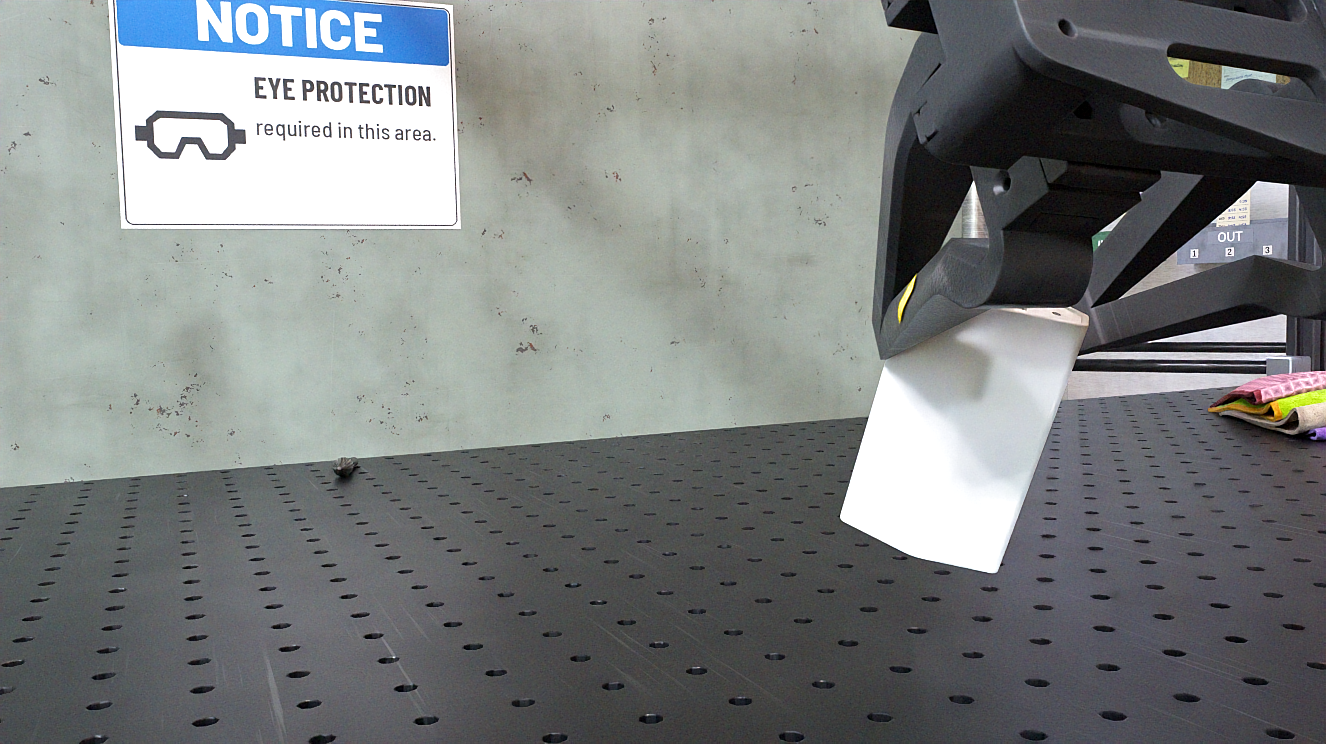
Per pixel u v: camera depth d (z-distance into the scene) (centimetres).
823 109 103.6
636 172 96.1
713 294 99.9
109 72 78.8
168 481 64.9
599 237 95.0
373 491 59.9
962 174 21.9
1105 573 39.6
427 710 28.1
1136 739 25.3
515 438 92.9
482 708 28.1
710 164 99.0
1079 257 18.6
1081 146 16.2
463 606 37.4
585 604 37.3
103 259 79.3
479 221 90.6
